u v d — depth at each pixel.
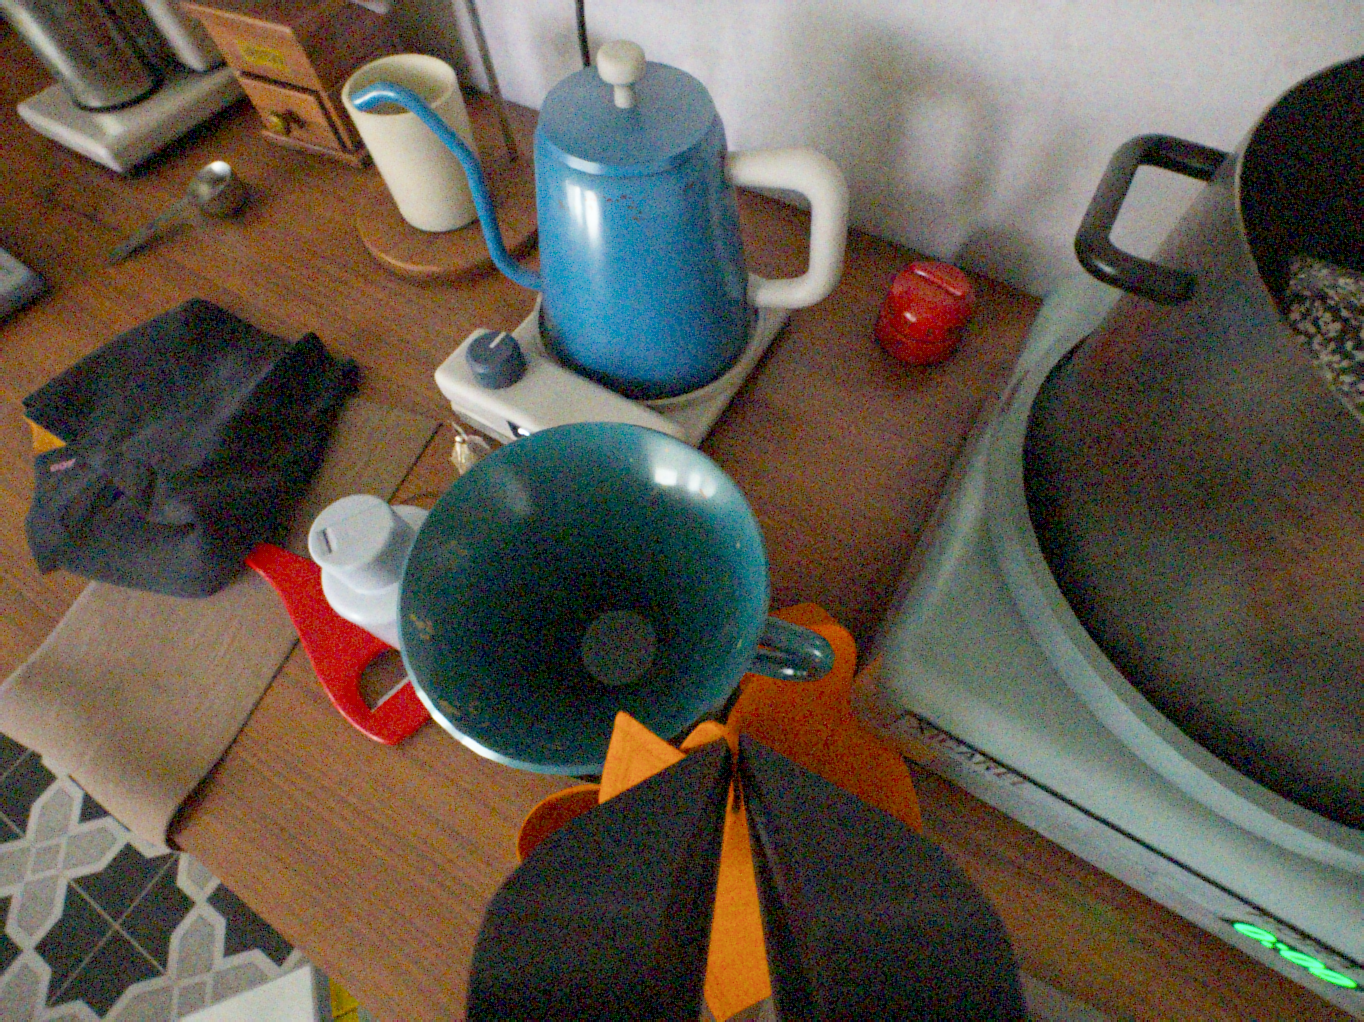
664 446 0.210
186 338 0.454
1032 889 0.306
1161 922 0.299
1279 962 0.255
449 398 0.408
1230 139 0.355
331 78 0.514
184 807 0.327
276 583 0.362
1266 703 0.193
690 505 0.217
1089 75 0.366
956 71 0.399
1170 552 0.198
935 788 0.327
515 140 0.585
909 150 0.453
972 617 0.260
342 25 0.508
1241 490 0.170
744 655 0.175
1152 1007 0.285
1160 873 0.245
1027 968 0.292
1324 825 0.208
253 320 0.484
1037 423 0.284
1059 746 0.238
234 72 0.535
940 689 0.249
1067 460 0.244
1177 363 0.187
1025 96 0.390
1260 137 0.215
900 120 0.440
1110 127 0.380
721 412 0.423
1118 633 0.231
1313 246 0.280
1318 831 0.208
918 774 0.331
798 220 0.530
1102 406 0.224
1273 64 0.323
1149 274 0.188
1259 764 0.214
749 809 0.119
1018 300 0.485
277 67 0.510
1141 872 0.257
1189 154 0.215
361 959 0.296
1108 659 0.241
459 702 0.177
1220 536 0.180
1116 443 0.214
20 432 0.438
